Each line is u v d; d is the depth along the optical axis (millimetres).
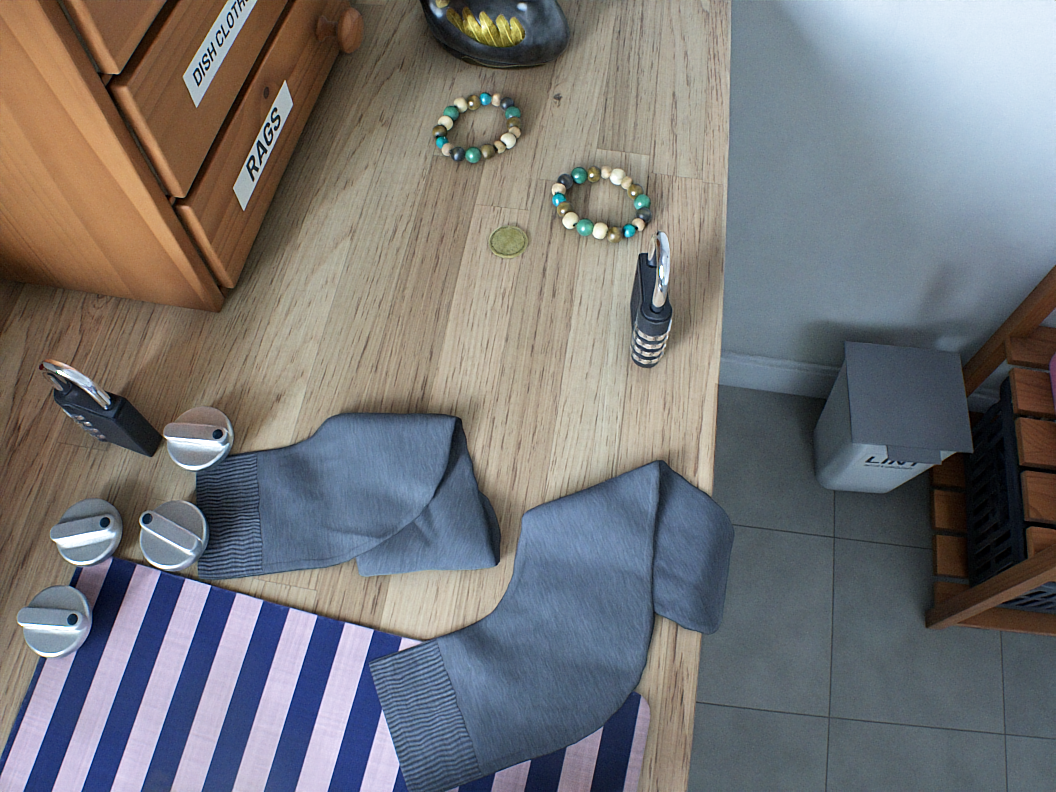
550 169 602
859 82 879
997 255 1091
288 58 555
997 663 1287
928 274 1158
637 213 572
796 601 1346
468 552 462
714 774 1226
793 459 1460
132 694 436
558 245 571
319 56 608
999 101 860
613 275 560
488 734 425
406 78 648
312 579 469
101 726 428
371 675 442
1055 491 1057
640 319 486
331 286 559
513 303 551
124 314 552
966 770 1213
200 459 483
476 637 450
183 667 443
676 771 420
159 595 462
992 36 788
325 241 576
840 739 1243
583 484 494
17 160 428
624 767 419
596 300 551
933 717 1252
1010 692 1264
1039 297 1086
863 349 1263
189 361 534
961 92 861
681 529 477
